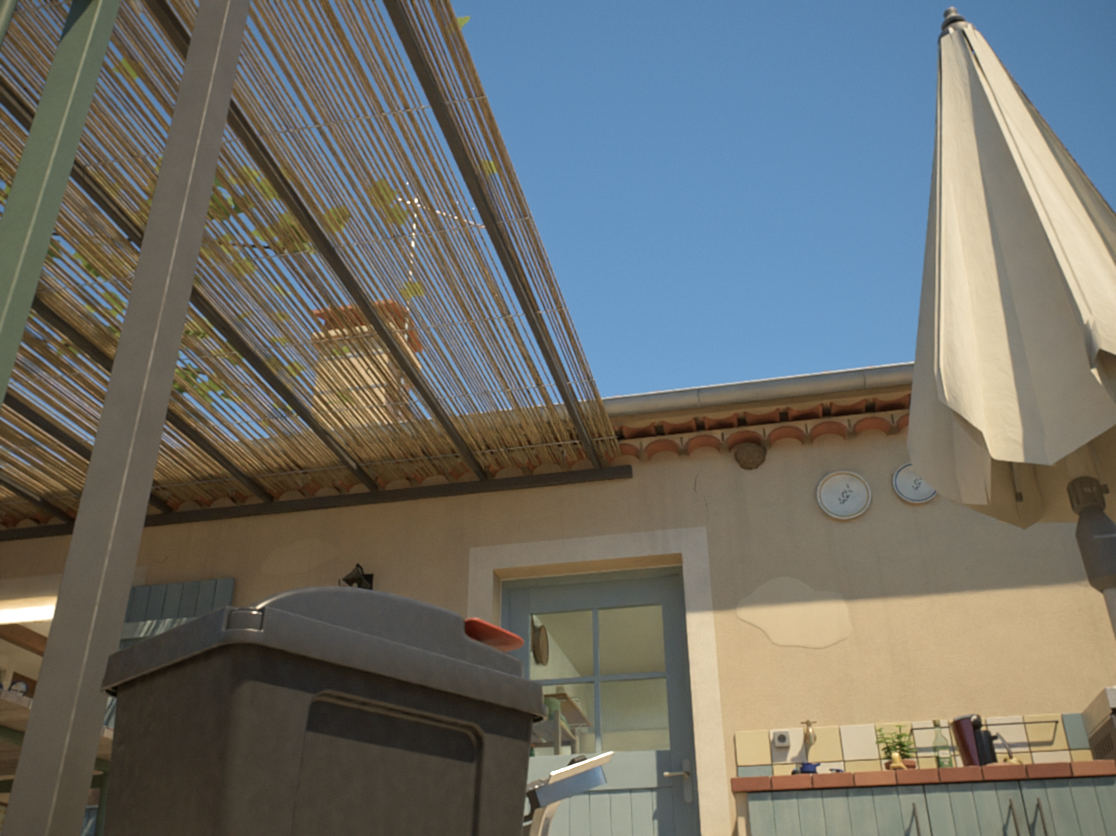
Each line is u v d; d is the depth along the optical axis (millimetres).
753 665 4871
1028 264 2300
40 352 4496
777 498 5244
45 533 6074
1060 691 4533
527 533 5450
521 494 5568
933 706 4615
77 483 5708
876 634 4818
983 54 2741
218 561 5775
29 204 997
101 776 2943
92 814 5161
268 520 5834
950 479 2384
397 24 2881
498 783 1130
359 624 1067
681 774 4847
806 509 5183
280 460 5497
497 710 1160
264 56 3049
